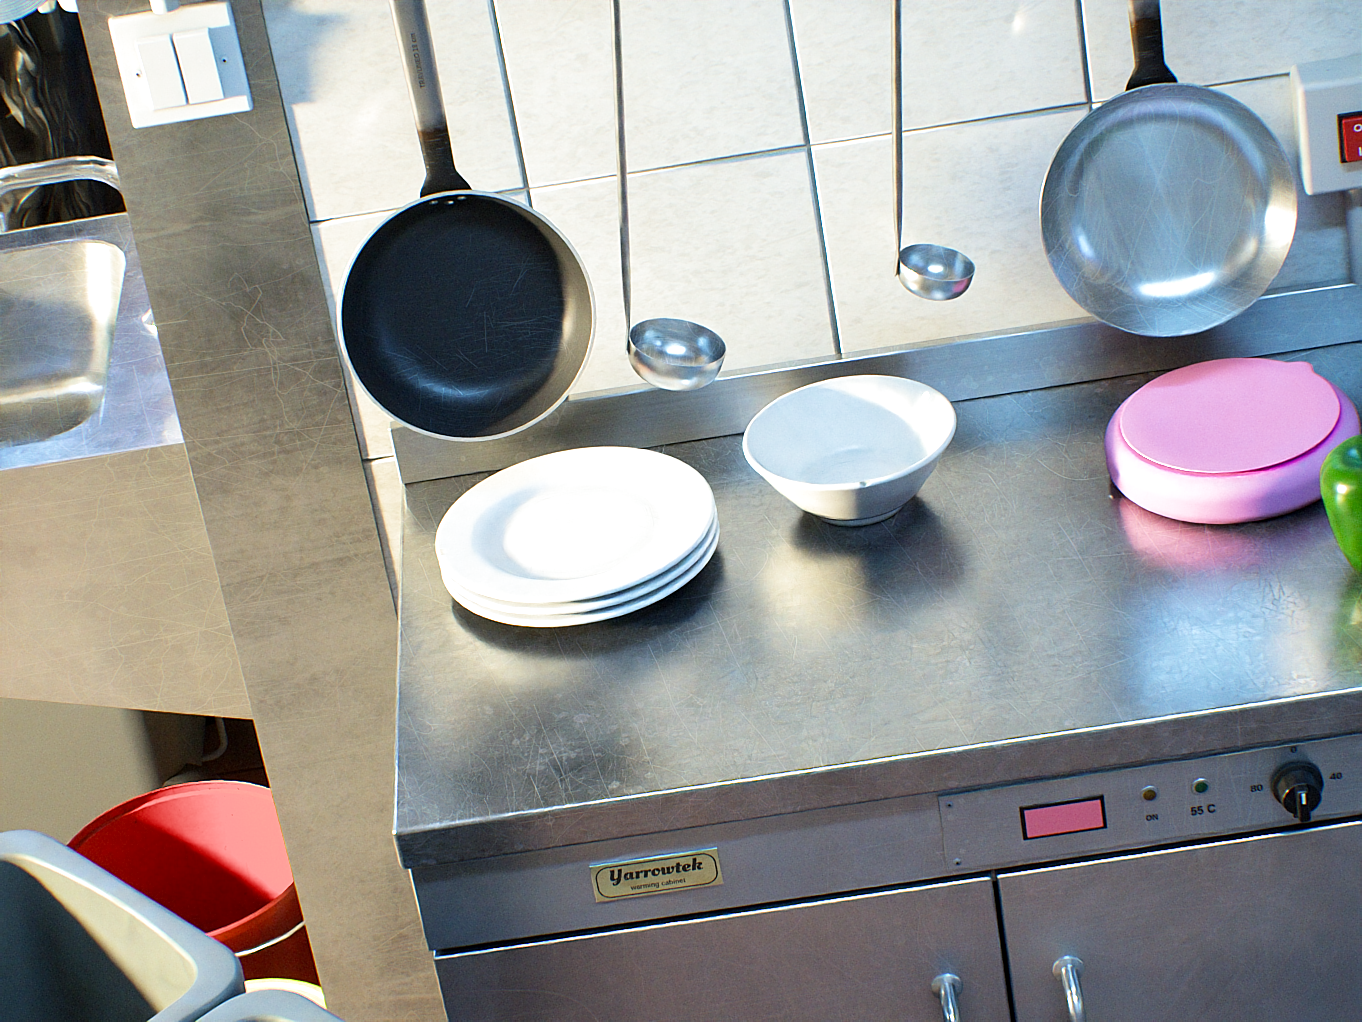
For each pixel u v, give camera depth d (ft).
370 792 10.346
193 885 12.895
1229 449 9.159
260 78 9.281
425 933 8.785
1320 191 9.417
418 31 8.872
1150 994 8.958
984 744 8.554
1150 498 9.166
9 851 8.881
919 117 9.416
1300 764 8.625
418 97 8.955
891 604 9.059
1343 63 9.340
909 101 9.393
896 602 9.063
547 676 9.017
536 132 9.392
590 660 9.046
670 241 9.558
